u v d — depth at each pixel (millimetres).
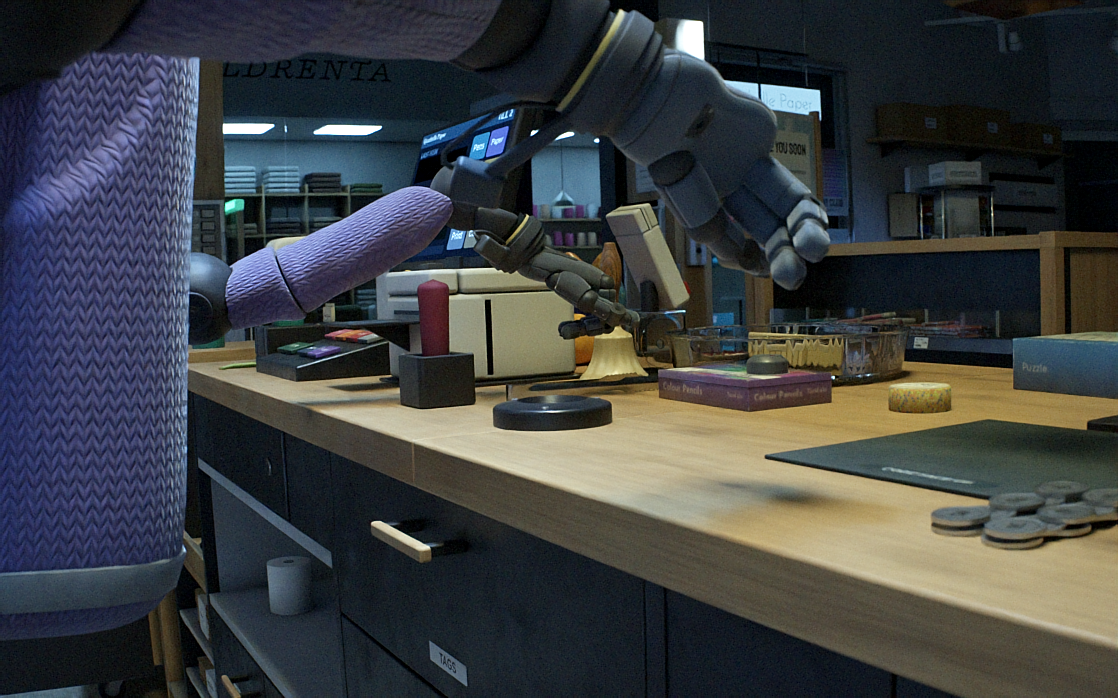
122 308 606
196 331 1020
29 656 2275
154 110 614
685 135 533
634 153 535
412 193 1054
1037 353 991
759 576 477
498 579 764
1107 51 8390
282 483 1281
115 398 605
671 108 516
